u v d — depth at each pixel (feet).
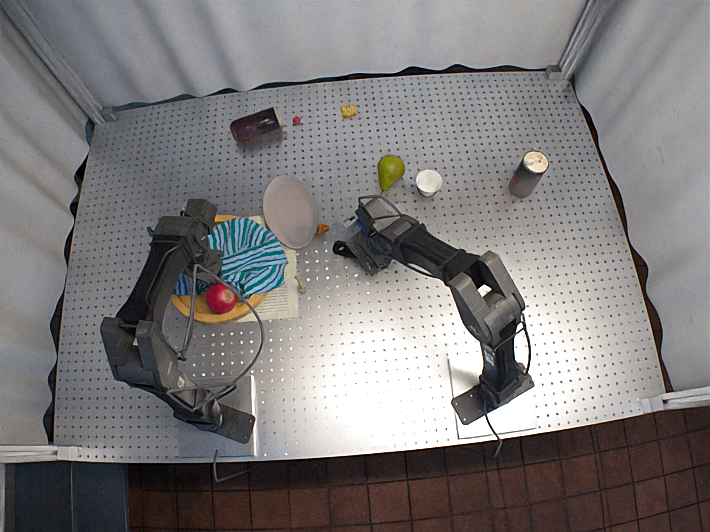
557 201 3.855
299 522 5.202
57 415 3.304
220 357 3.459
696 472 5.168
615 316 3.479
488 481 5.311
